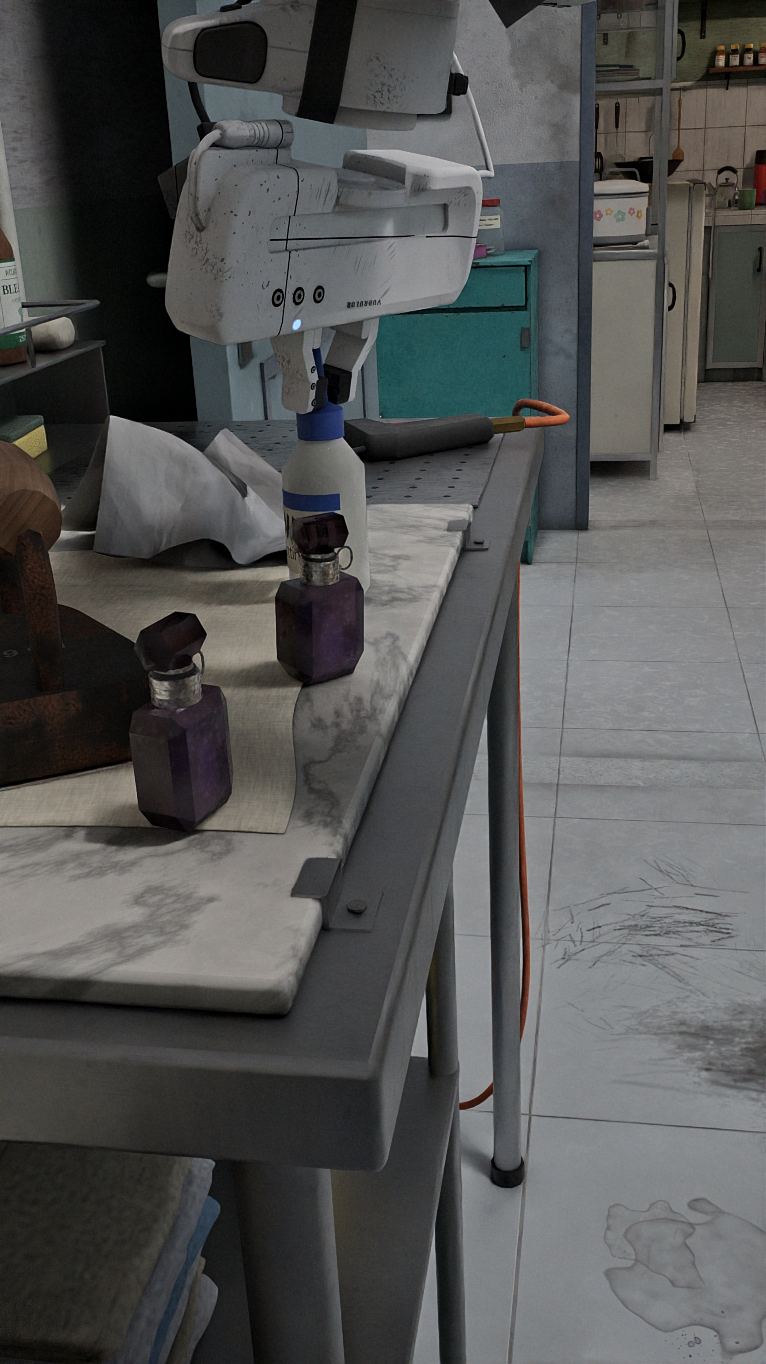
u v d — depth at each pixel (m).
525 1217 1.487
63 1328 0.548
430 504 0.889
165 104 1.794
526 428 1.178
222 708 0.467
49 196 1.428
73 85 1.486
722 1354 1.307
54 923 0.413
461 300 3.567
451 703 0.595
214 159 0.546
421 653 0.643
